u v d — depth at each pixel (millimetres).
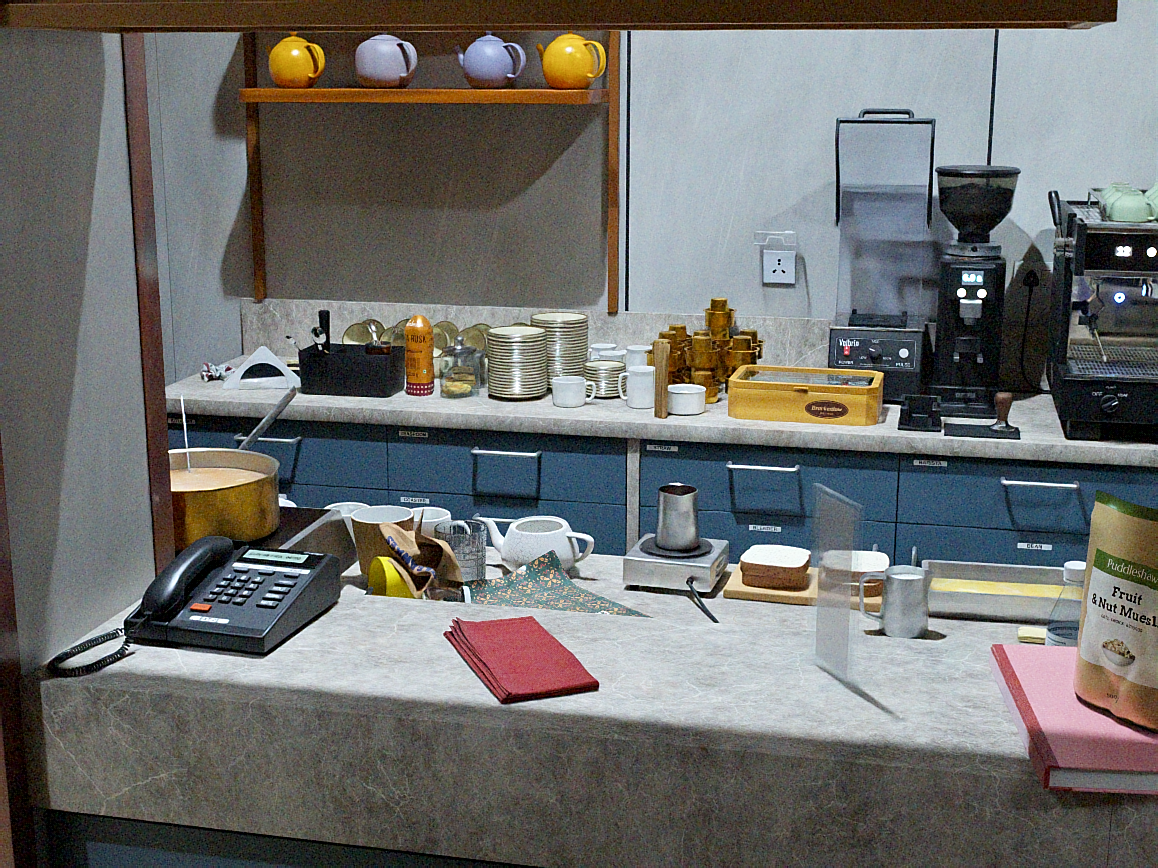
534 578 2522
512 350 3880
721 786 1600
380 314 4439
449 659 1829
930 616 2387
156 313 2036
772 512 3689
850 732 1629
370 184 4383
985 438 3543
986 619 2375
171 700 1727
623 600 2458
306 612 1933
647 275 4260
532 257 4323
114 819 1817
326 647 1867
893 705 1699
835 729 1637
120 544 1980
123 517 1984
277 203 4459
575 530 3813
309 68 4129
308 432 3917
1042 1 1382
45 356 1790
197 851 1800
